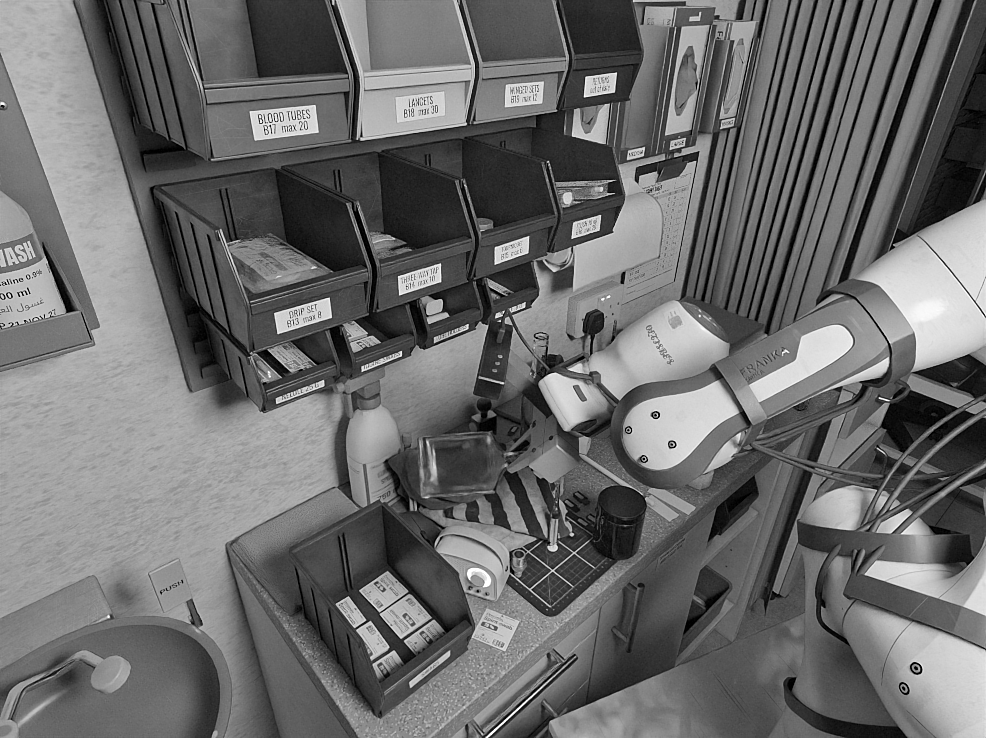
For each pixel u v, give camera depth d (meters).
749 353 0.545
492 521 0.954
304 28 0.608
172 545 0.922
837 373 0.514
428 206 0.807
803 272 1.380
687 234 1.556
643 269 1.467
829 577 0.557
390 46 0.755
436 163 0.923
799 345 0.526
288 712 1.073
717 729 0.780
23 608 0.806
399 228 0.877
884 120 1.171
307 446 1.016
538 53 0.777
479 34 0.840
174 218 0.683
